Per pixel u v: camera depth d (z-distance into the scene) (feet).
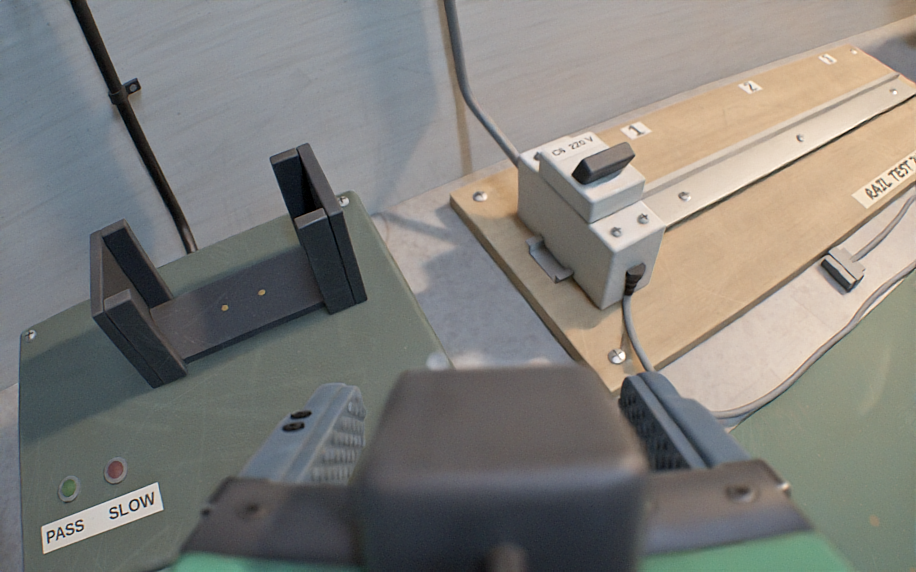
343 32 0.952
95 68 0.762
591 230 0.943
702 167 1.235
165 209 1.011
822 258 1.119
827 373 0.939
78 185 0.877
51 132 0.786
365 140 1.142
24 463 0.679
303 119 1.037
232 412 0.724
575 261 1.040
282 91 0.975
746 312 1.052
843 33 1.743
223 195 1.060
